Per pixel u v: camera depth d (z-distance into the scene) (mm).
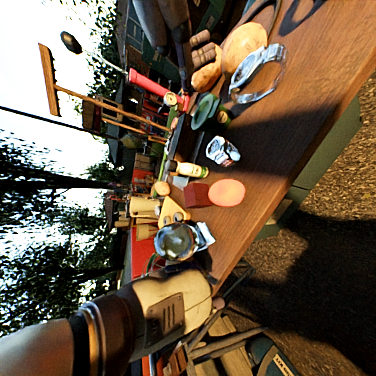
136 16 2247
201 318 124
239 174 215
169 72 2127
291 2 170
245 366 771
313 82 138
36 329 68
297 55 156
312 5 148
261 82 197
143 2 115
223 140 182
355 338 494
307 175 498
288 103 158
